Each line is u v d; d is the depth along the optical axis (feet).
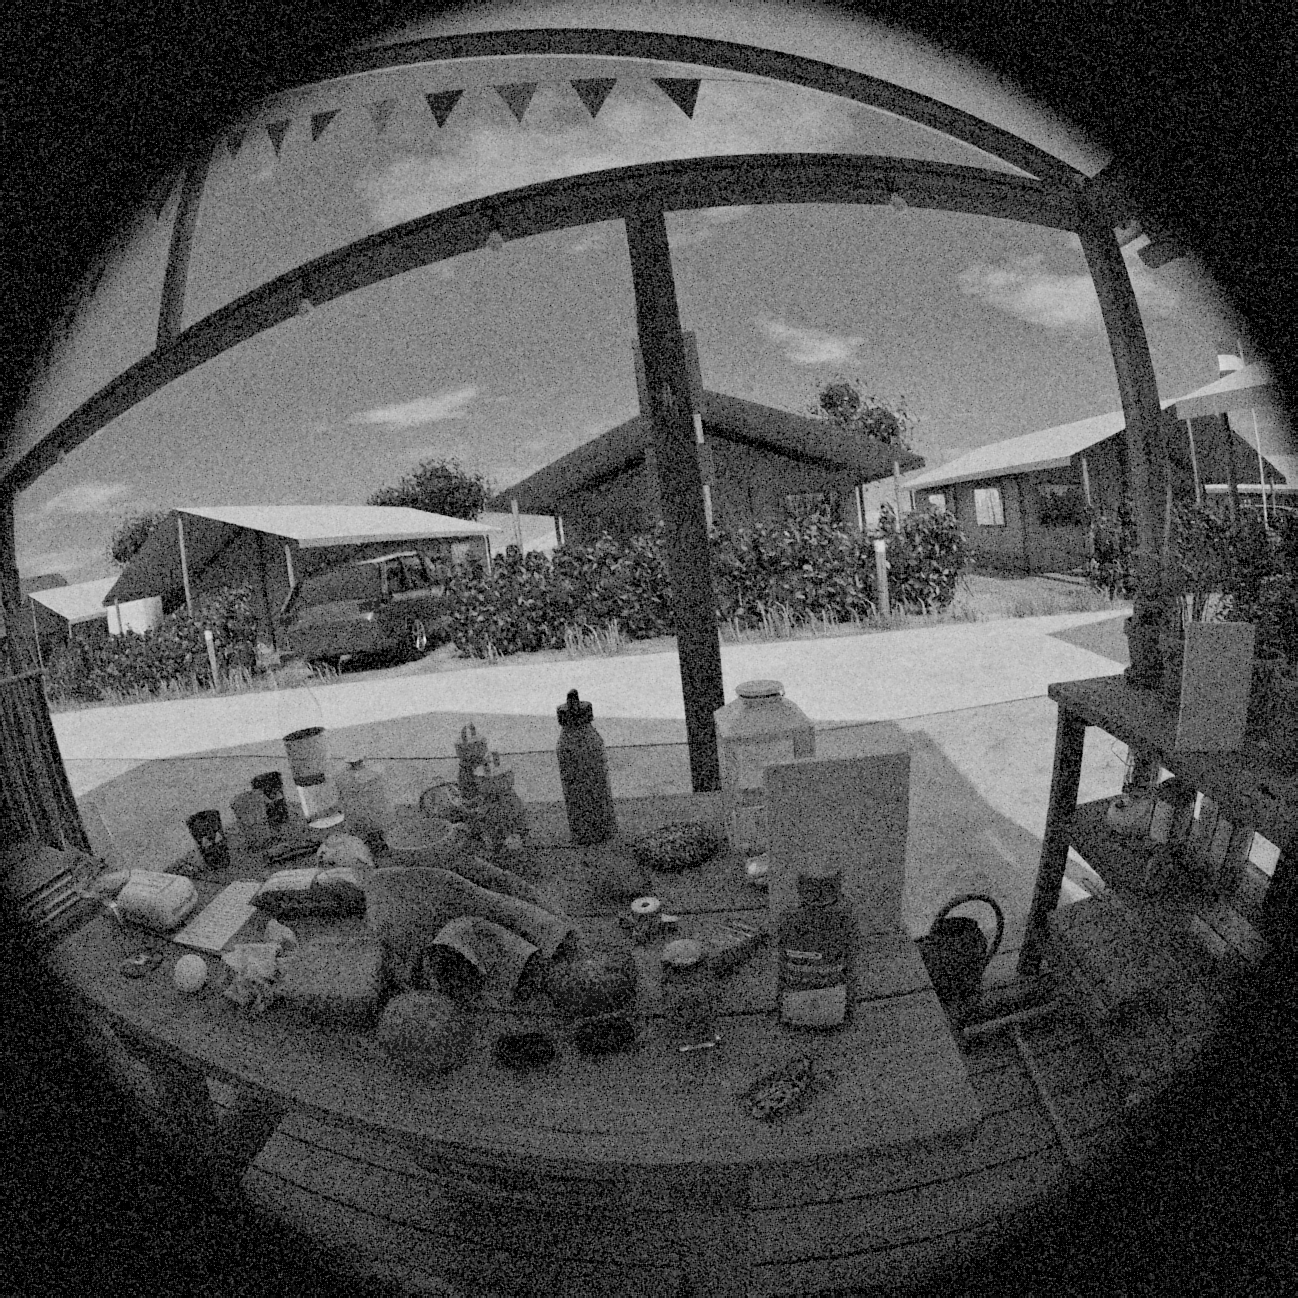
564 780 2.885
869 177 3.455
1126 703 3.125
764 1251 2.233
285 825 3.346
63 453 4.597
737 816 2.631
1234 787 1.793
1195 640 2.167
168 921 2.025
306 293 3.974
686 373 3.999
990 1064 3.310
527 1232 2.482
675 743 11.831
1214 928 1.944
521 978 1.928
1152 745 2.499
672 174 3.631
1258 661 2.043
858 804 1.837
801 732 2.562
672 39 3.372
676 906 2.314
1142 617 3.511
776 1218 2.483
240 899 2.420
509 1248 2.343
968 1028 3.560
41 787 5.569
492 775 2.498
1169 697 2.885
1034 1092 2.873
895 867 1.865
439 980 1.916
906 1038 1.400
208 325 4.177
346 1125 1.245
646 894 2.428
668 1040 1.577
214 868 2.709
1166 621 3.341
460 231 3.874
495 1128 1.243
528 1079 1.439
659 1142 1.186
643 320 3.937
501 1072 1.447
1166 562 3.802
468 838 3.093
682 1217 1.245
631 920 2.161
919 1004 1.524
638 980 1.774
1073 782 3.778
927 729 10.606
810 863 1.485
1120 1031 2.630
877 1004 1.574
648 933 2.109
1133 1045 2.451
